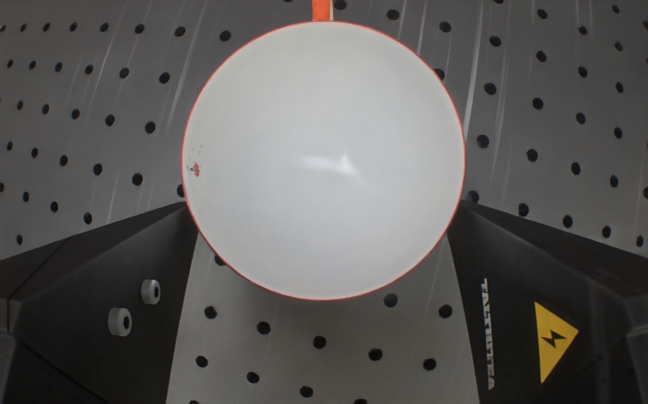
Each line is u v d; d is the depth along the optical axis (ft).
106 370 0.226
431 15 0.587
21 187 0.642
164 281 0.345
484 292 0.329
